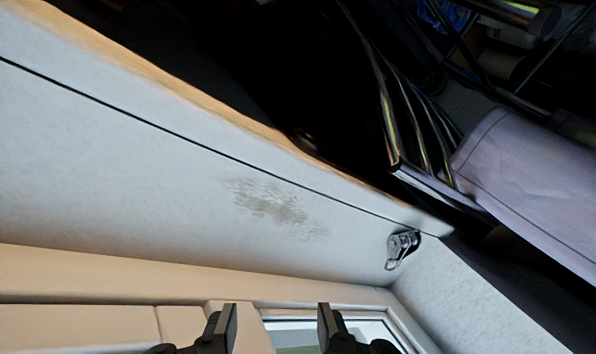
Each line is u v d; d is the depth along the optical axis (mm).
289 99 772
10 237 302
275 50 1109
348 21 508
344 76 1191
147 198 325
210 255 413
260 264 468
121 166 295
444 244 644
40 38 226
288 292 480
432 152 1086
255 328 382
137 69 259
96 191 302
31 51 229
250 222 402
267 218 410
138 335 305
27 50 228
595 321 894
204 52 754
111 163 290
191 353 149
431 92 1070
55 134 262
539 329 520
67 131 263
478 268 635
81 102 255
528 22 365
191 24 910
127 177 303
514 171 524
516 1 375
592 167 458
